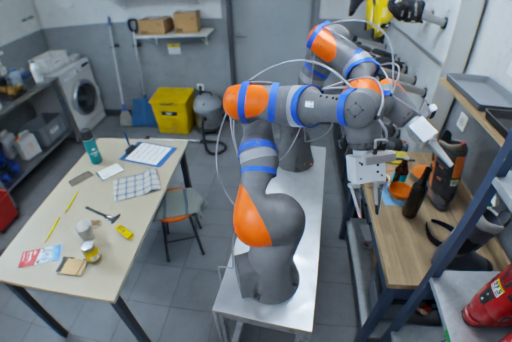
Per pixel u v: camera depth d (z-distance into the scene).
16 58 3.020
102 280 1.205
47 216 1.508
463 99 1.130
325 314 1.780
